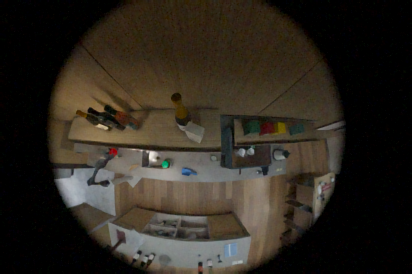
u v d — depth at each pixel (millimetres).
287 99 490
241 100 567
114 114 418
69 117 731
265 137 774
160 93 515
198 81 430
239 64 319
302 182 1555
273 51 236
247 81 404
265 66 305
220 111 730
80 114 389
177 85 456
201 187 2044
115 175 2106
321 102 433
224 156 1296
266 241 1535
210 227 1349
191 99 581
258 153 903
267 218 1739
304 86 349
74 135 650
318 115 626
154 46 251
